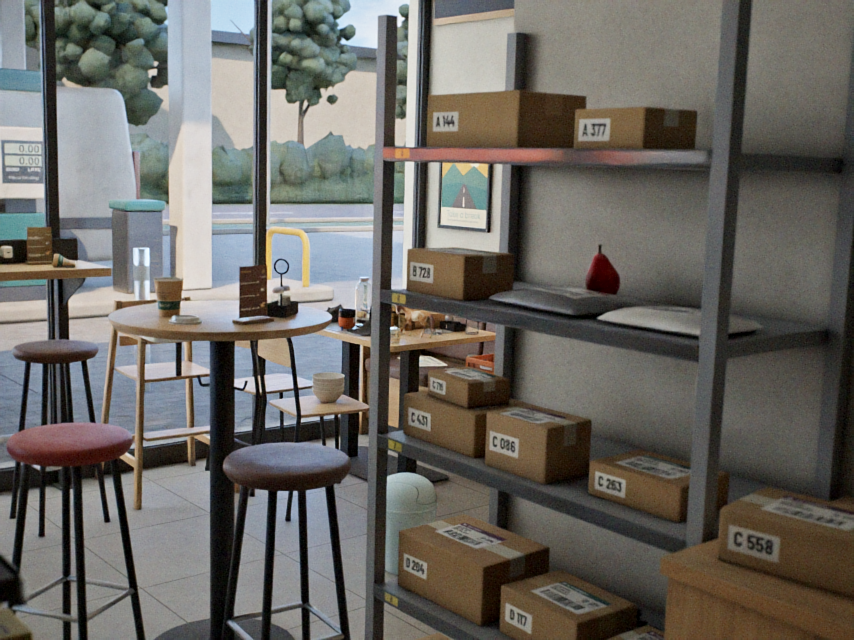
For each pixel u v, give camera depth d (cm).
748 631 165.2
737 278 228.6
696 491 185.9
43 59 480.4
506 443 227.9
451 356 606.0
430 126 240.6
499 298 229.7
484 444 240.1
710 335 181.3
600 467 211.9
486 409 242.8
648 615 249.8
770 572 168.6
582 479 225.1
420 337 503.5
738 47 173.5
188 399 533.0
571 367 268.0
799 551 165.2
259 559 418.8
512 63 270.6
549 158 207.0
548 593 233.2
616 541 260.7
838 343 207.5
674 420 244.4
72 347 440.8
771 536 168.1
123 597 312.7
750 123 223.4
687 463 213.7
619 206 252.2
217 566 331.2
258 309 310.4
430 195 624.5
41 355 429.9
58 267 463.1
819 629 154.0
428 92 618.8
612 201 253.8
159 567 407.8
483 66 581.8
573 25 259.2
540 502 215.9
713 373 181.4
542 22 267.0
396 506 398.8
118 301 497.5
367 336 502.1
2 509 468.9
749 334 198.8
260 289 310.1
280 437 562.8
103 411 509.7
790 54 215.2
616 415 257.7
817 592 162.5
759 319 219.6
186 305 340.8
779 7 216.3
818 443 212.4
